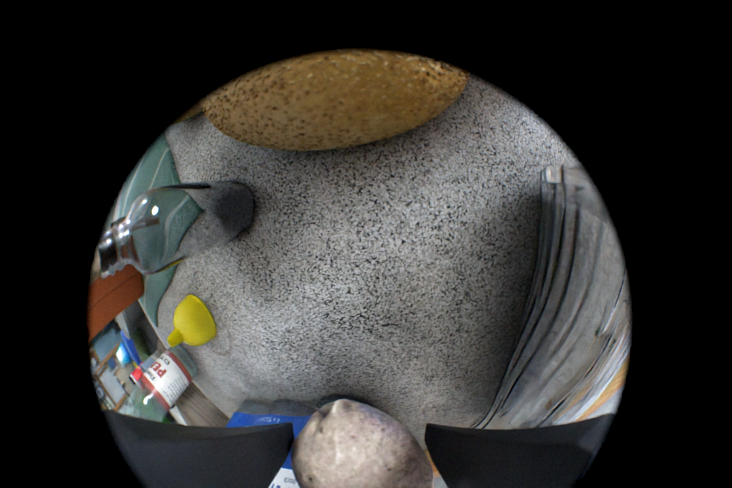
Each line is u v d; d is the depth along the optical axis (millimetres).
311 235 100
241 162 78
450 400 152
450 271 98
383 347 132
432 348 126
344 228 96
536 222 70
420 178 76
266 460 56
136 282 132
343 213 92
